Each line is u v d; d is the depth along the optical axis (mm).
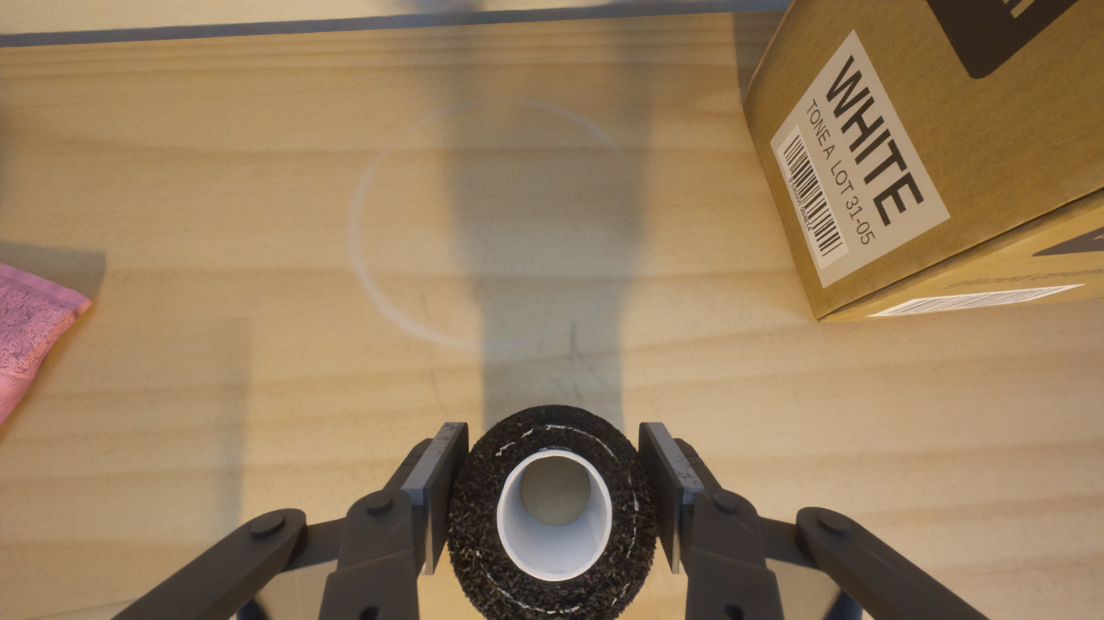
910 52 114
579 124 205
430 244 179
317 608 69
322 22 245
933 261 111
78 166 195
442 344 162
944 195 107
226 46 226
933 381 157
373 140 201
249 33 248
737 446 148
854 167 136
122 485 143
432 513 85
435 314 167
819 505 141
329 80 217
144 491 142
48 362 159
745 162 197
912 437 149
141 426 150
